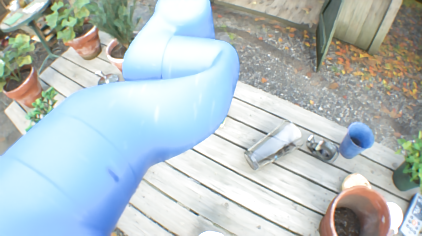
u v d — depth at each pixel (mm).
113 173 128
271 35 2183
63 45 2440
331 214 412
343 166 606
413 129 1477
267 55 2034
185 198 601
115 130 137
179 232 550
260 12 2430
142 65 259
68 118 126
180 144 189
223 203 585
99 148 124
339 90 1757
